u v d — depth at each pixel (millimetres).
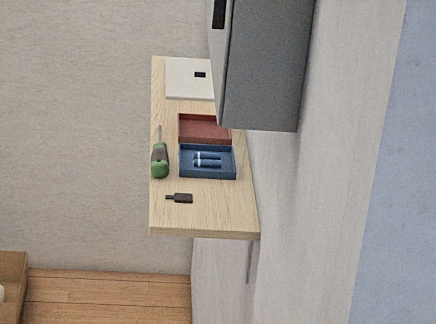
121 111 3107
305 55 1355
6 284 3258
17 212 3255
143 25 2984
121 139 3151
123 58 3028
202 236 1715
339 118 1129
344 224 1074
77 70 3040
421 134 940
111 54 3021
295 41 1345
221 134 2002
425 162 954
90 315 3163
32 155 3164
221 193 1813
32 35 2984
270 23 1332
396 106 926
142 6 2957
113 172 3203
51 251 3327
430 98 924
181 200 1771
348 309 1035
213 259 2569
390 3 935
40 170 3189
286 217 1457
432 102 926
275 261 1538
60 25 2974
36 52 3009
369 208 974
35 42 2995
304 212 1314
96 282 3312
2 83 3050
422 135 941
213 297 2512
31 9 2948
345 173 1083
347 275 1047
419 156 950
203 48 3024
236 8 1321
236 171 1853
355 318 1033
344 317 1051
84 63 3031
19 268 3239
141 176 3213
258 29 1336
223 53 1365
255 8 1322
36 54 3012
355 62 1065
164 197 1785
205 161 1876
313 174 1266
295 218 1380
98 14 2963
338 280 1089
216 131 2012
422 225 985
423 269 1009
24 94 3069
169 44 3014
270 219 1613
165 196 1780
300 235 1334
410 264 1005
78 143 3151
